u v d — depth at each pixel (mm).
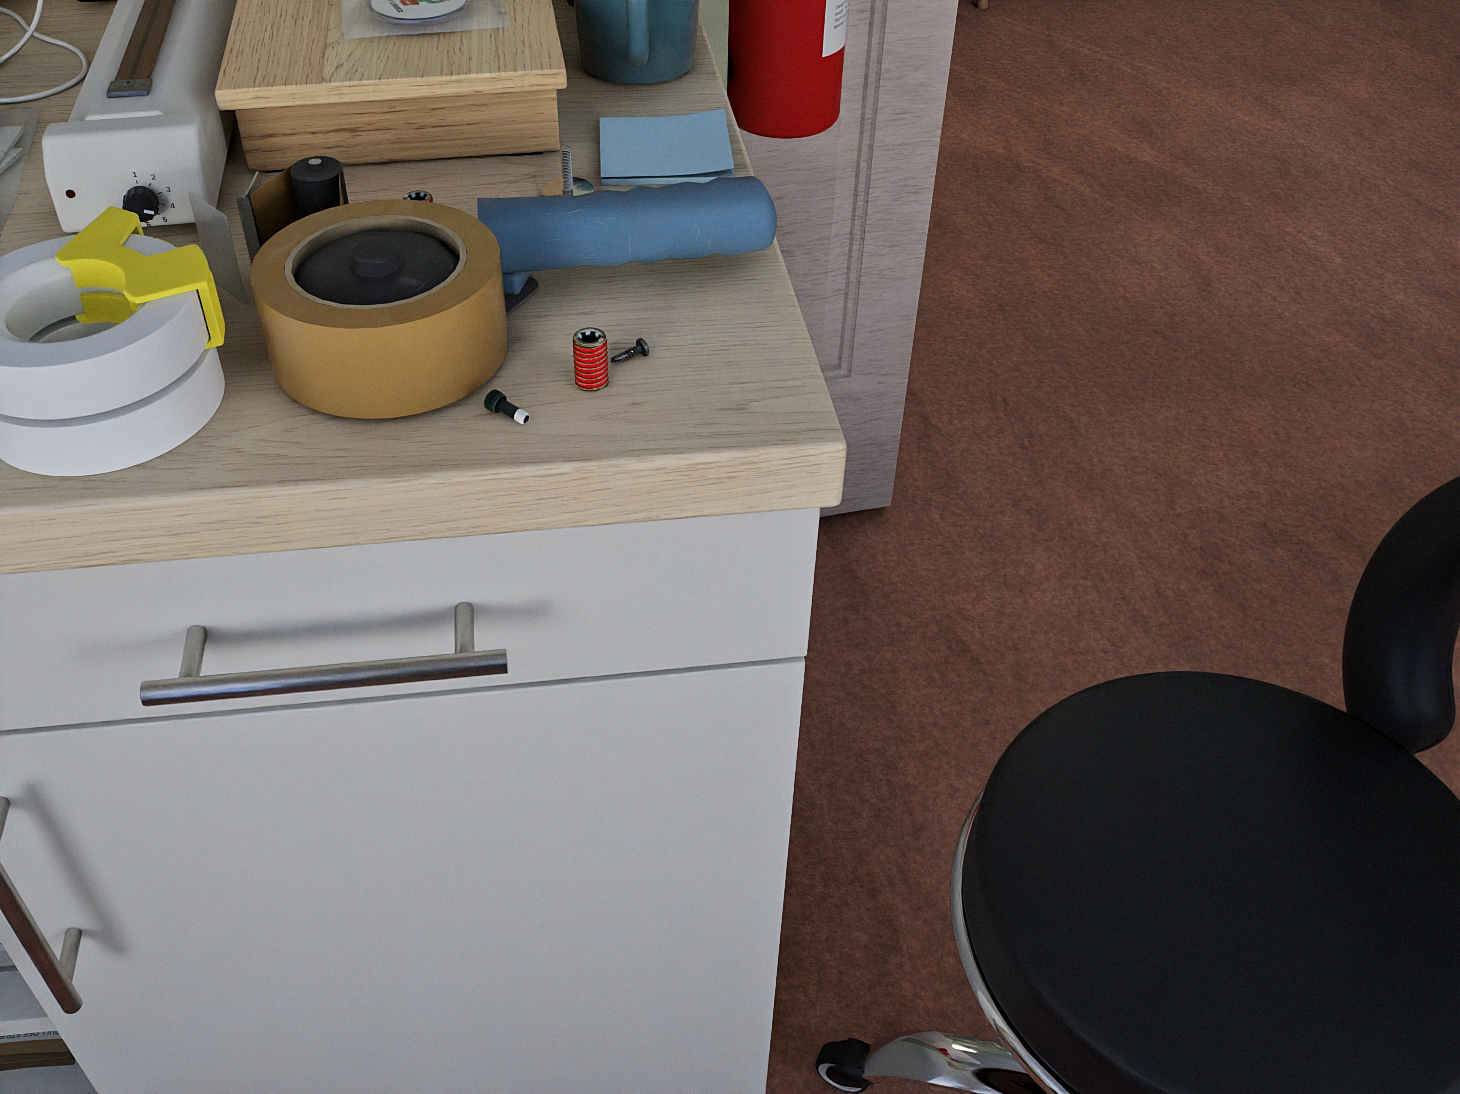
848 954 1444
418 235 642
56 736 695
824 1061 1307
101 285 610
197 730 707
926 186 1605
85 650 658
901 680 1729
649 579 681
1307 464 2068
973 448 2077
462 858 814
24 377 550
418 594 665
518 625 689
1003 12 3346
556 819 801
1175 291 2419
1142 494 2007
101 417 574
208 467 593
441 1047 961
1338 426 2140
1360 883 927
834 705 1697
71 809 734
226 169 790
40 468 584
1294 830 958
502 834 804
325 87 739
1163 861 938
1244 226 2597
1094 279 2441
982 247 2512
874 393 1797
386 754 741
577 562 666
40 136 818
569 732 750
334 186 683
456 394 623
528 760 761
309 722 715
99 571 626
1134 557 1906
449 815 784
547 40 785
